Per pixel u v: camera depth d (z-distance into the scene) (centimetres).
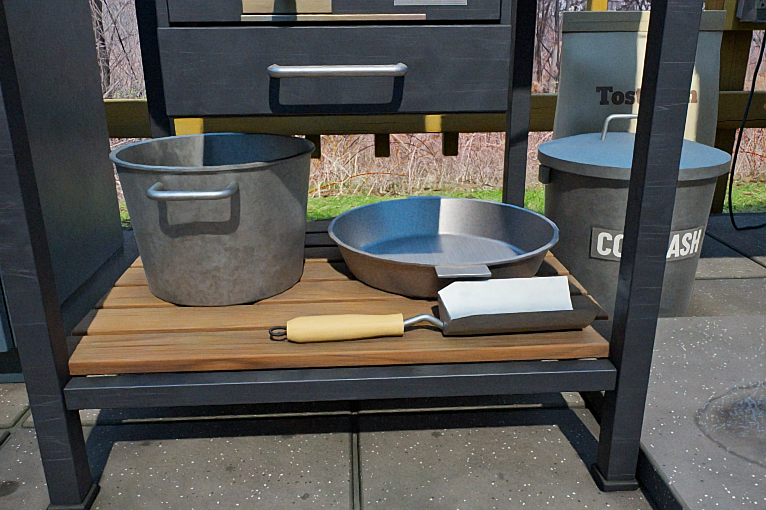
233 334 69.7
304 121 157.8
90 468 74.3
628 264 62.6
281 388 64.2
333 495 69.7
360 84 63.2
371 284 81.3
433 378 64.8
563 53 131.0
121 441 79.1
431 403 86.6
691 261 106.1
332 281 84.1
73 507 66.7
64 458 65.0
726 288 123.9
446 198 102.1
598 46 130.4
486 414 84.2
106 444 78.6
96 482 72.0
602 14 129.6
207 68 62.0
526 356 67.0
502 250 94.5
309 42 61.7
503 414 84.2
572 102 130.8
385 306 76.5
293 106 63.6
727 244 149.4
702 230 104.4
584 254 106.4
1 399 88.5
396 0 62.1
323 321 66.9
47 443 64.3
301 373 65.3
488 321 65.5
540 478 72.2
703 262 137.6
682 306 109.2
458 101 64.3
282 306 76.7
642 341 64.2
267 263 76.8
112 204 120.6
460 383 65.1
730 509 61.5
